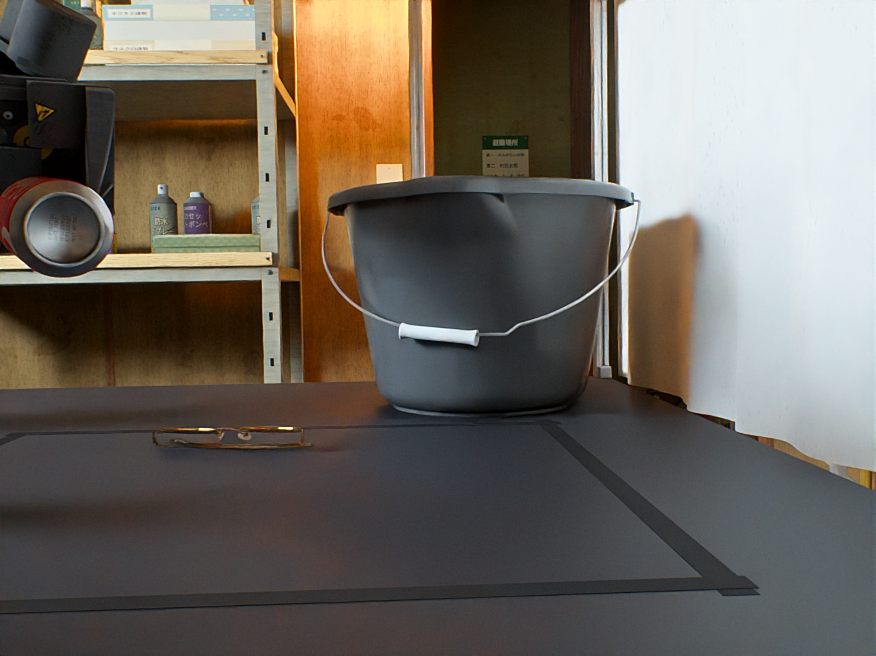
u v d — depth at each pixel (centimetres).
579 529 49.1
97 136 66.3
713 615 36.1
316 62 232.8
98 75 185.4
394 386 94.5
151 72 185.9
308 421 90.9
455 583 40.5
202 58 184.9
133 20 194.2
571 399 95.7
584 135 395.9
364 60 233.4
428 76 233.9
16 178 67.3
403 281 90.1
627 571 41.8
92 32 72.8
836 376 65.1
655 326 112.4
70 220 55.5
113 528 50.9
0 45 72.1
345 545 46.8
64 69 72.2
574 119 395.4
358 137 234.4
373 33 233.2
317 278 235.7
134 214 232.5
